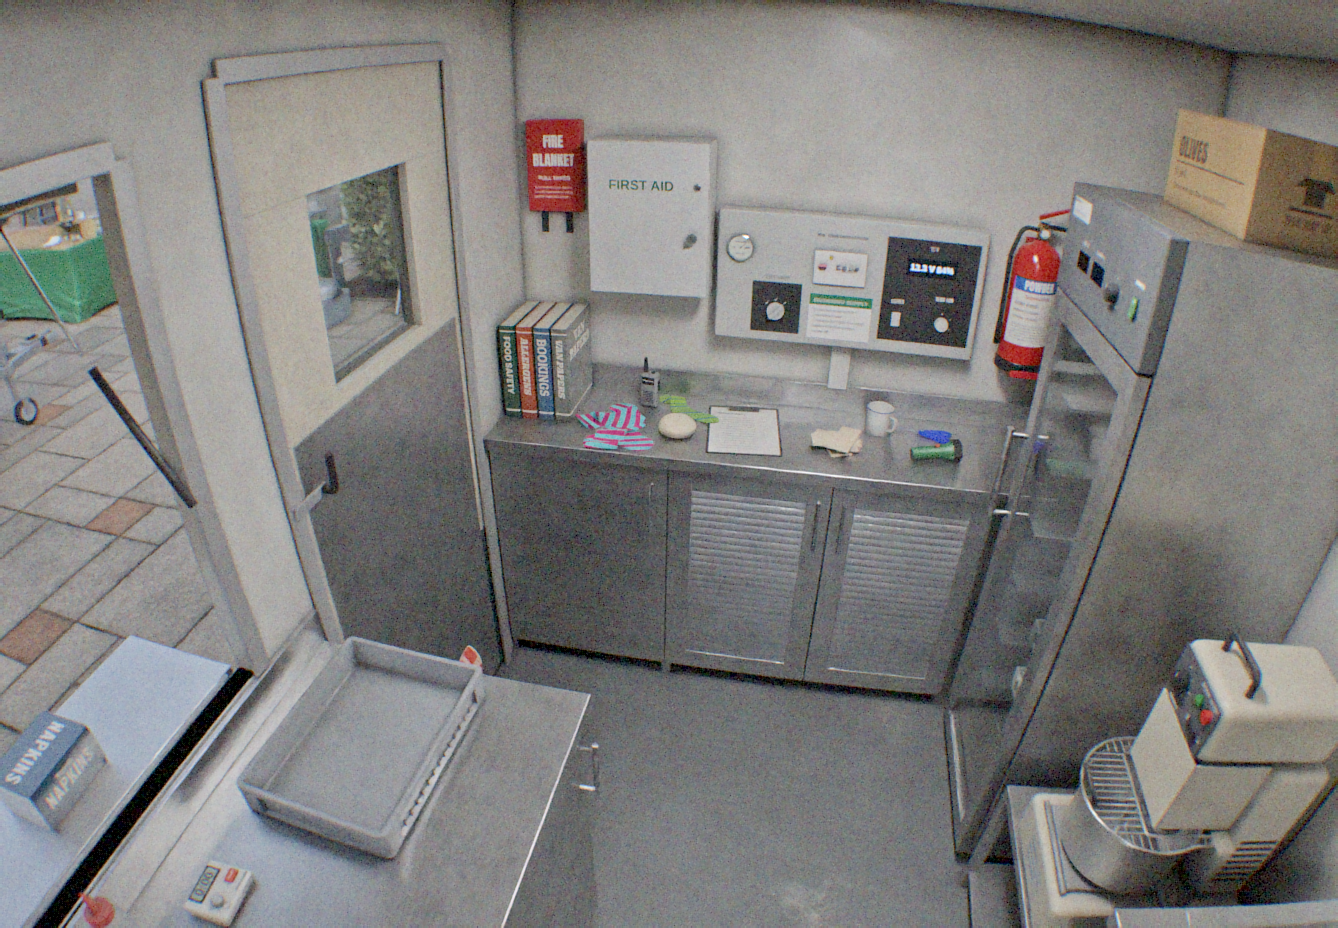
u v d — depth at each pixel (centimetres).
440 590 214.1
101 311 668.0
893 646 242.9
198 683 128.4
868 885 194.6
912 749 237.3
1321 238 111.4
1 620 276.6
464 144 195.5
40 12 69.9
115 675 128.0
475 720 137.2
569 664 274.2
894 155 209.5
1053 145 197.1
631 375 260.7
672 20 203.6
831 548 229.2
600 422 242.3
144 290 96.9
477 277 216.3
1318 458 121.4
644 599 253.8
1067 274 163.9
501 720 137.4
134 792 106.0
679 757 237.4
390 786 121.9
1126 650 151.9
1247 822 112.8
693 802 222.0
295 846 110.6
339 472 157.6
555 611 264.9
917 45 192.9
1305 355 113.4
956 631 234.6
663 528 238.2
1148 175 193.7
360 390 163.1
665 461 224.1
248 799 113.6
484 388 231.3
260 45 112.2
